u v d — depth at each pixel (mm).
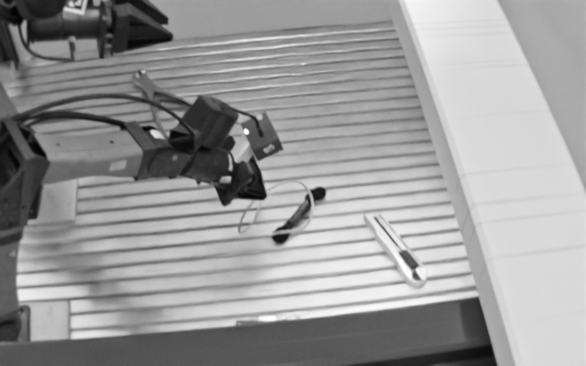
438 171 1477
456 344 192
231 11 1686
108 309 1284
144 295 1304
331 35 1744
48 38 969
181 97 1618
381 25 1757
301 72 1654
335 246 1368
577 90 1143
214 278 1326
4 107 1268
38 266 1337
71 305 1287
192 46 1716
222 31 1729
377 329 195
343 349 191
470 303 199
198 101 1140
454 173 213
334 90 1619
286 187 1453
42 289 1306
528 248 191
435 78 231
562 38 1174
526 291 183
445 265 1340
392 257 1342
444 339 193
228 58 1685
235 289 1312
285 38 1734
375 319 197
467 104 224
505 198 202
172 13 1667
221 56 1690
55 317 1254
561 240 193
